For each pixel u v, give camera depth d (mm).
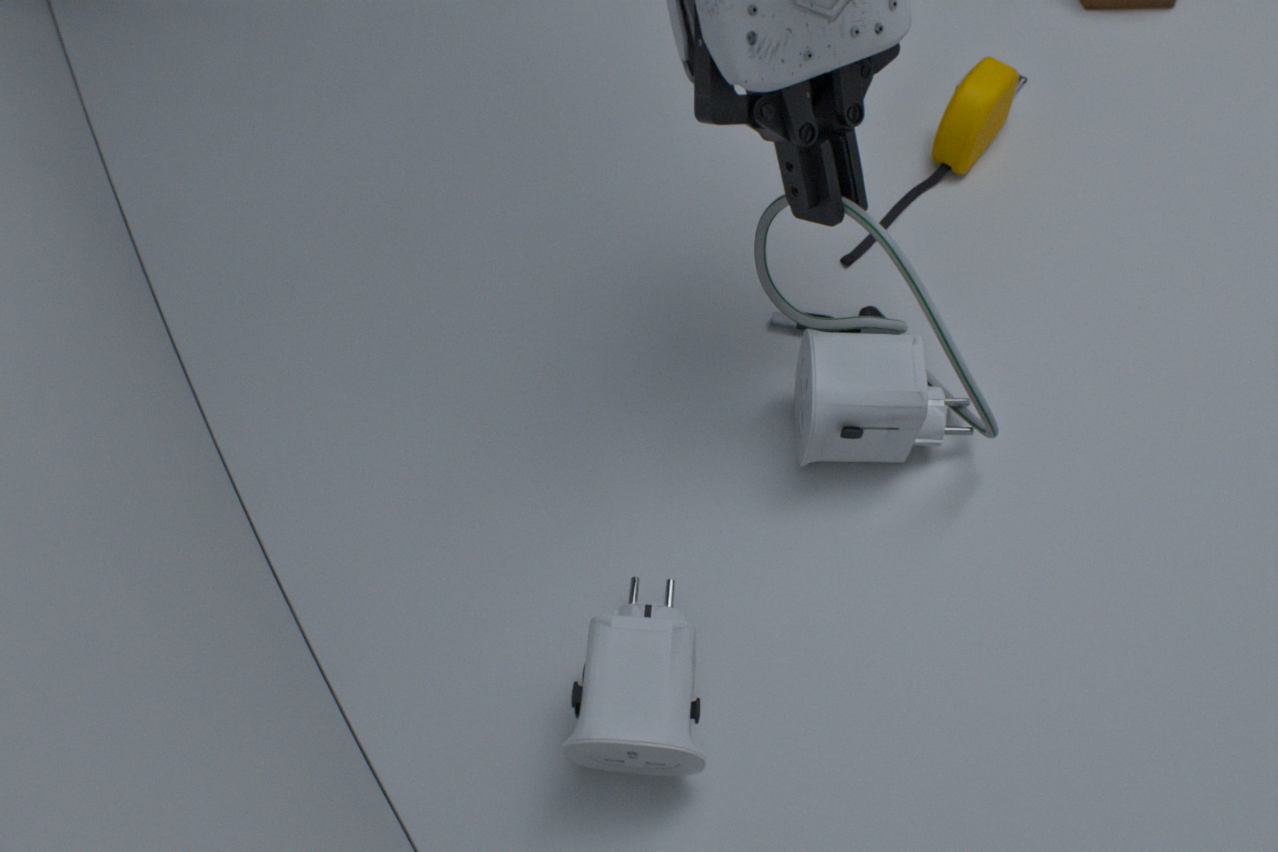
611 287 601
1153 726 468
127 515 325
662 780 472
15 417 263
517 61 695
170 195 657
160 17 751
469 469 551
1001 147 640
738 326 585
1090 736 468
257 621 430
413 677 500
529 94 679
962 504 528
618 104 670
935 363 568
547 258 613
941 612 502
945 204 620
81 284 430
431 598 519
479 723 488
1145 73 671
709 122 419
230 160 668
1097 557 510
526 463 551
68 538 258
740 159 643
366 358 587
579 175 642
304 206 644
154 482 385
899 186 628
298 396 578
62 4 775
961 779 464
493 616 513
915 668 490
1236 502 519
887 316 584
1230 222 607
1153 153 635
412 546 532
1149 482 528
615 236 618
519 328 591
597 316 592
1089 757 464
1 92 440
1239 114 652
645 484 543
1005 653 491
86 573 258
